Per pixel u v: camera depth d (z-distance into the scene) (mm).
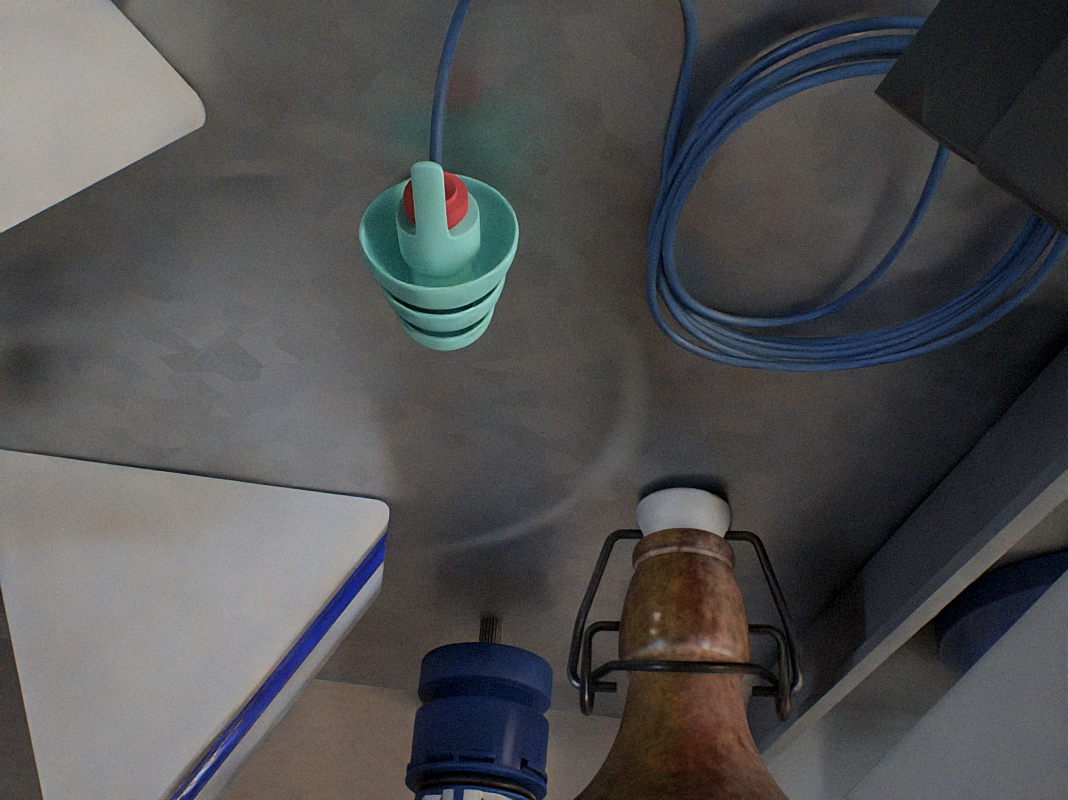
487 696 367
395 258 225
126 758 280
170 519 319
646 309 256
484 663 368
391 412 296
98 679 290
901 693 425
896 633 294
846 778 429
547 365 276
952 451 296
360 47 202
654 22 194
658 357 270
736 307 254
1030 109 54
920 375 270
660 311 241
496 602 388
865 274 242
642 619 292
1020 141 54
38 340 280
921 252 236
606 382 280
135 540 313
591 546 351
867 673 317
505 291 254
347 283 255
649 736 272
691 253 240
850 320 255
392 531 350
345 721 463
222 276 256
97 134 186
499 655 370
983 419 283
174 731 286
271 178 230
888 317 254
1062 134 54
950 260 237
